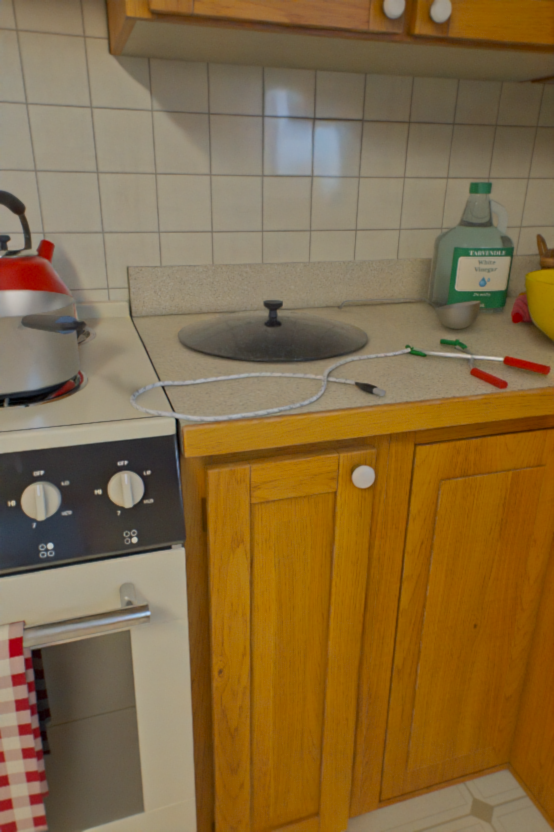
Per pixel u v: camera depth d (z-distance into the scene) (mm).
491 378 871
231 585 831
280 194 1269
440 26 932
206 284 1271
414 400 806
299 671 927
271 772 984
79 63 1083
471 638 1044
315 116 1237
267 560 839
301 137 1242
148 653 764
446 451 891
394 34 928
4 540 663
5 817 692
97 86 1103
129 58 1104
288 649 905
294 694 941
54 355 759
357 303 1393
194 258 1260
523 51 1018
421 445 875
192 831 899
